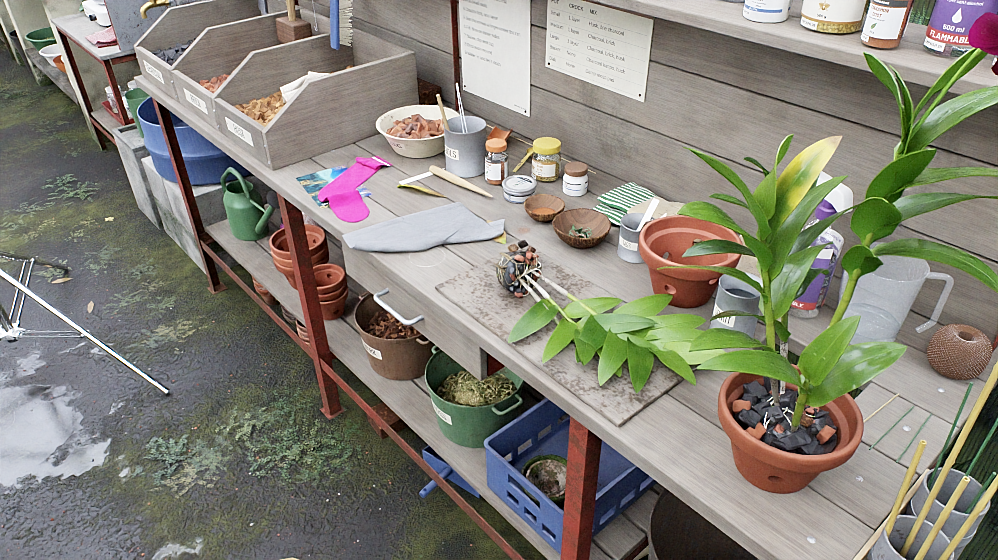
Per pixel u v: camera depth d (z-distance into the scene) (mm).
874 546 895
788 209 806
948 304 1209
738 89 1350
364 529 1916
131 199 3421
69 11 3566
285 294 2332
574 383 1125
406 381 1991
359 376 2024
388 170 1750
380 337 1985
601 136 1670
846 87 1194
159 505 1992
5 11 4824
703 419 1071
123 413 2281
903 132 687
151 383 2320
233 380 2393
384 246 1445
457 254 1447
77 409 2300
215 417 2259
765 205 820
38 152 3868
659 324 1207
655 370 1145
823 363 809
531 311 1226
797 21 1110
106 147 3892
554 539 1542
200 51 2102
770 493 961
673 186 1565
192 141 2637
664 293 1280
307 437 2182
